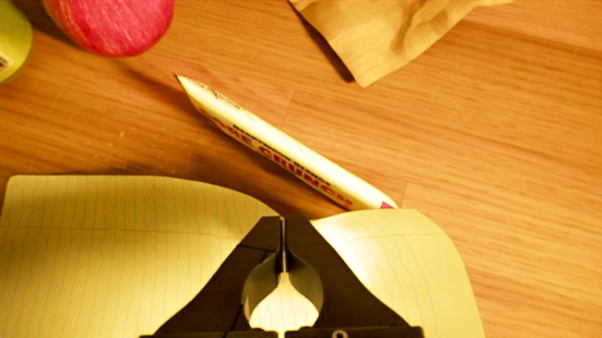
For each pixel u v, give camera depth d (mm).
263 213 207
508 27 283
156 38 271
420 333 126
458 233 248
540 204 251
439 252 197
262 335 126
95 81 286
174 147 271
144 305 243
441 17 271
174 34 293
